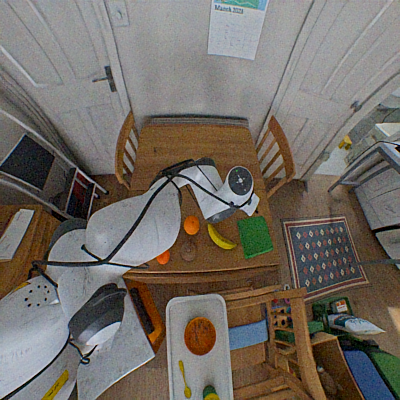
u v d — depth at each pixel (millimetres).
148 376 1023
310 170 1690
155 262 696
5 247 599
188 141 988
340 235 1587
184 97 1022
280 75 876
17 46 710
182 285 1343
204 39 731
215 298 644
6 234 623
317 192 1818
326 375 875
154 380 1014
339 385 846
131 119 933
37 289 201
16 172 757
